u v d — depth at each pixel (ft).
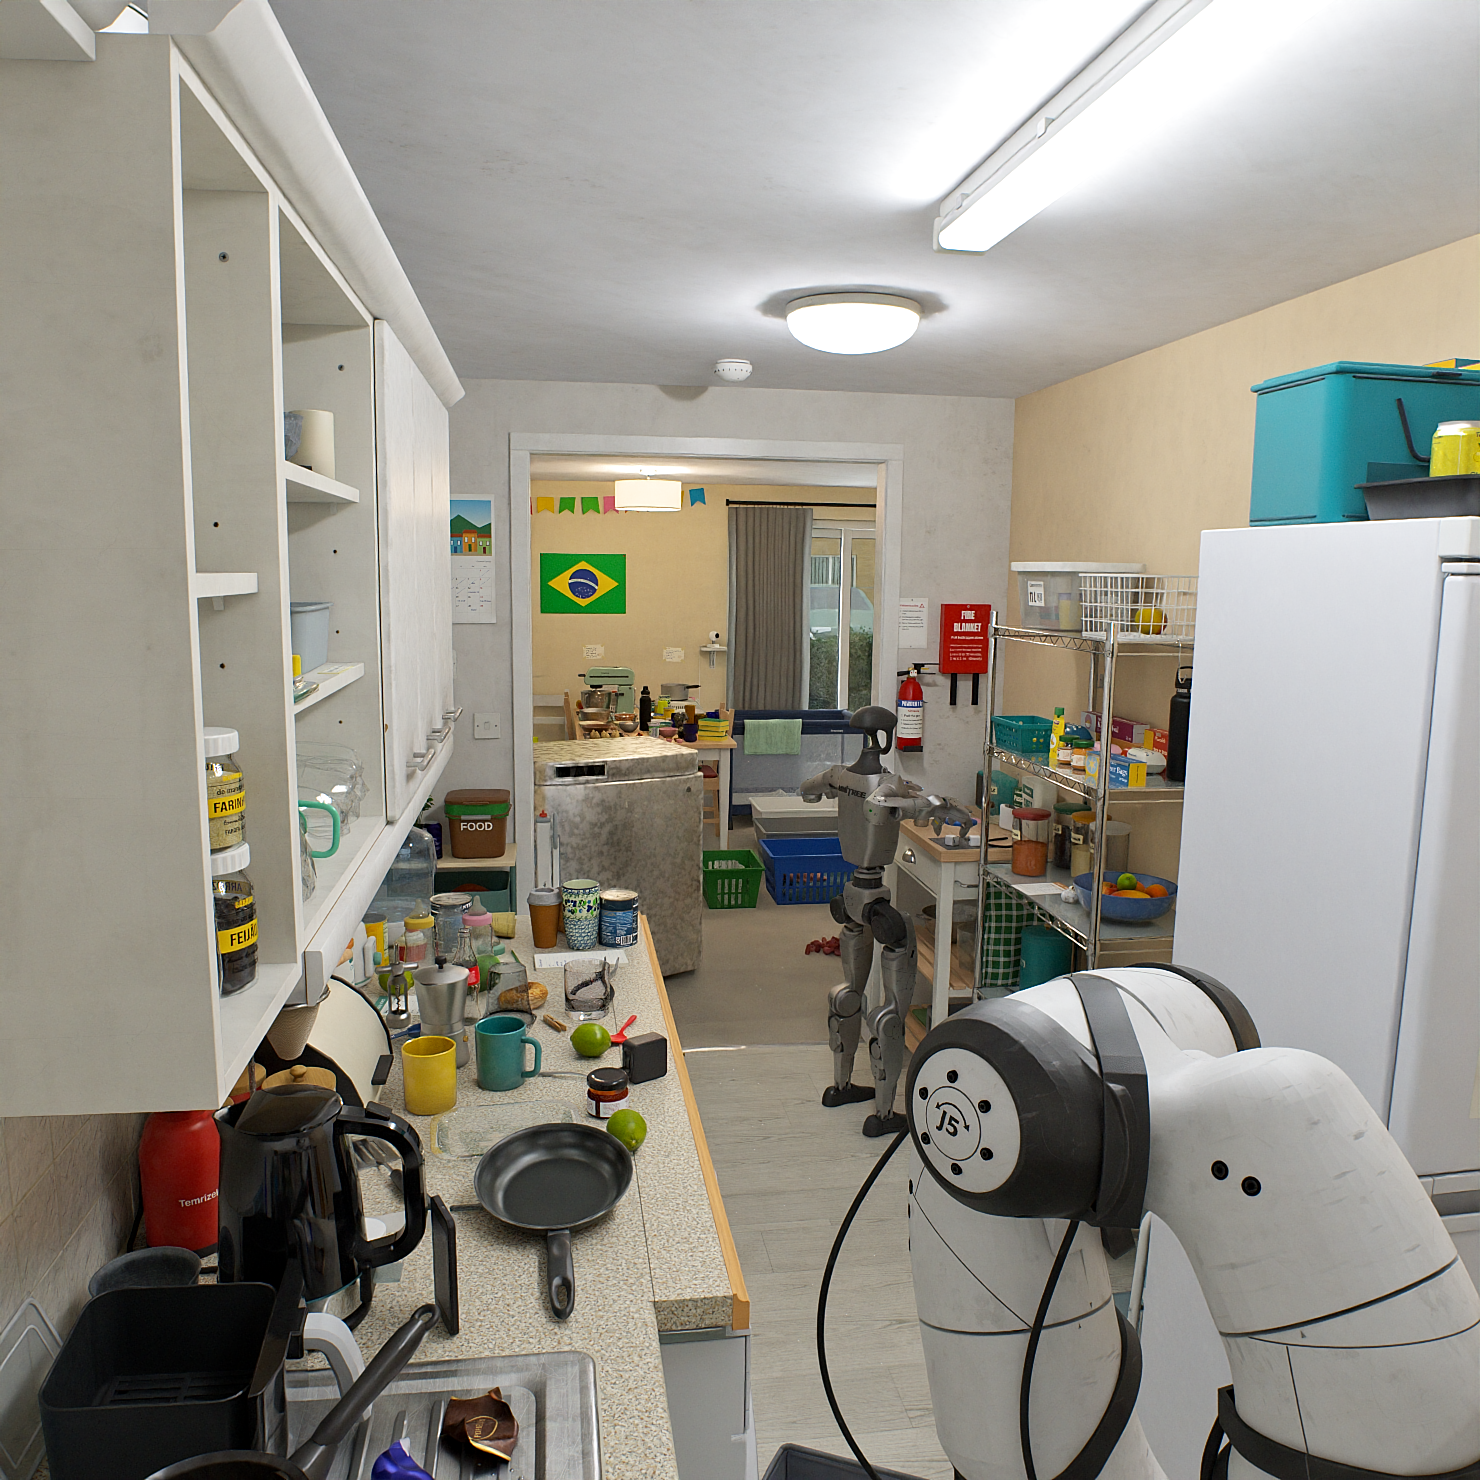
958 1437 2.066
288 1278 3.809
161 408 2.581
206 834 2.764
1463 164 5.485
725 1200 10.786
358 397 5.343
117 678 2.650
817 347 9.033
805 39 4.392
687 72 4.708
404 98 4.981
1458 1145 4.710
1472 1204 4.896
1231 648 5.907
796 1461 6.785
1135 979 2.053
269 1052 5.514
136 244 2.523
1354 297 7.672
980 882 11.526
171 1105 2.809
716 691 28.418
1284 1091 1.694
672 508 23.597
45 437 2.552
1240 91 4.757
